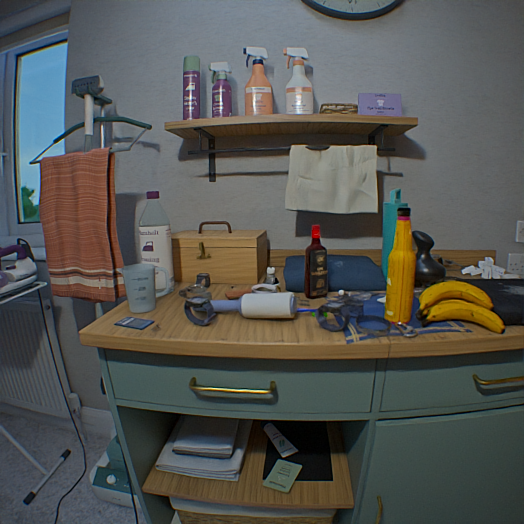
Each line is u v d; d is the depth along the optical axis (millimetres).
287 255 1142
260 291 710
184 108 975
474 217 1093
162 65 1073
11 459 1155
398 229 597
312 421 1037
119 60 1077
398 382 602
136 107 1111
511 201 1066
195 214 1176
